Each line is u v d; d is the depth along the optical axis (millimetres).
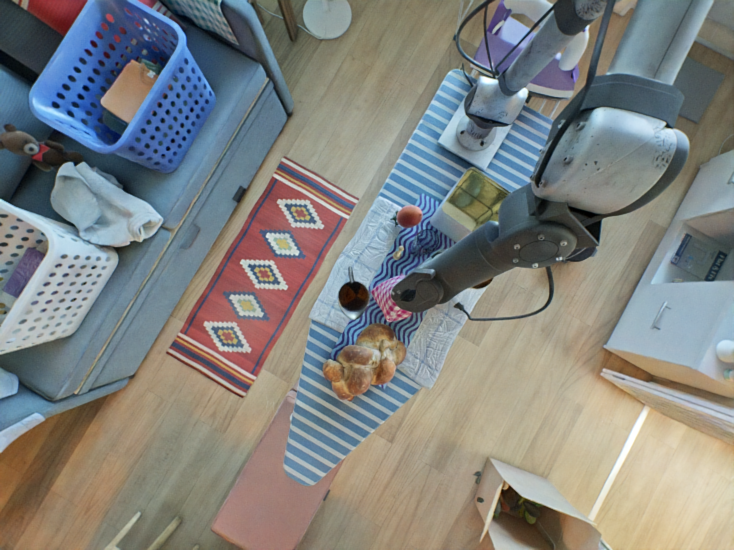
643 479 1484
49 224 938
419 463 1485
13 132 932
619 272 1534
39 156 1001
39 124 1038
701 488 1483
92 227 1017
